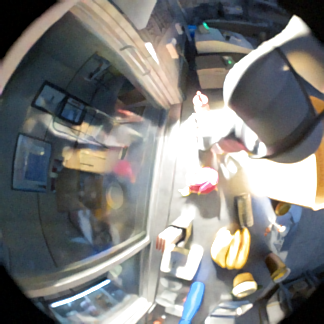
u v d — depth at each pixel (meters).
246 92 0.053
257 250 0.255
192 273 0.300
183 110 0.497
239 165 0.363
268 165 0.307
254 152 0.107
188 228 0.311
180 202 0.430
